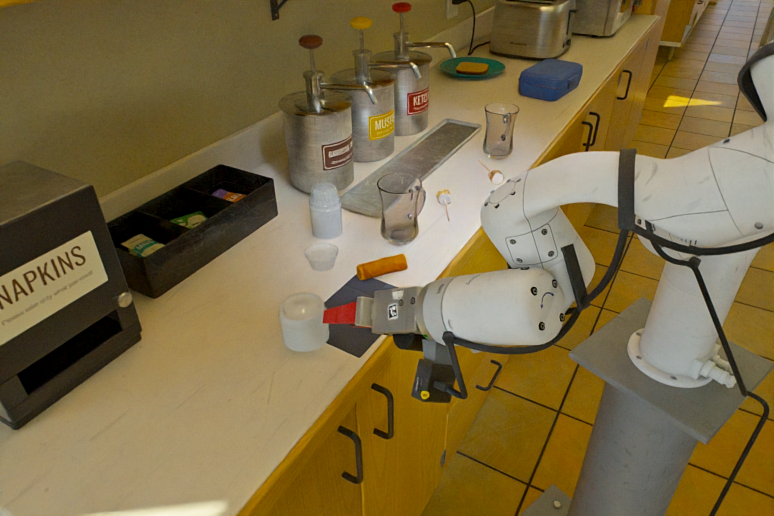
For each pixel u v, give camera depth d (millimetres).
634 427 897
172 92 1135
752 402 1922
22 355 708
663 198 479
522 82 1816
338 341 873
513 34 2100
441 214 1192
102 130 1026
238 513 645
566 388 1976
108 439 729
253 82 1324
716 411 802
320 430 744
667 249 697
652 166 497
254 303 953
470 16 2290
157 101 1110
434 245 1095
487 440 1800
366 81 1320
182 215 1154
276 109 1420
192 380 811
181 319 921
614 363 880
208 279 1010
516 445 1784
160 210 1102
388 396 933
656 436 883
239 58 1265
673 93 4498
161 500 658
